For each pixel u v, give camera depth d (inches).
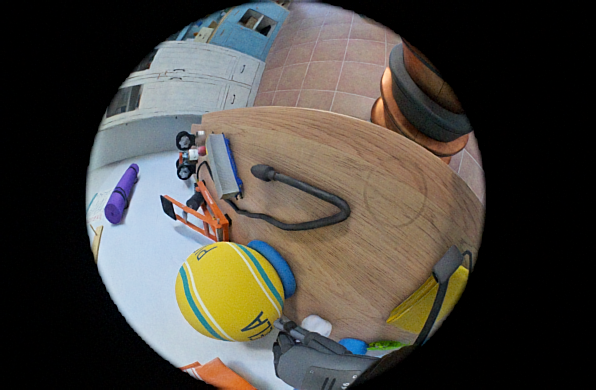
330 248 5.54
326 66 27.13
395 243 3.50
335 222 4.81
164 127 40.73
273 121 6.29
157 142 41.59
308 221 5.92
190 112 36.11
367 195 4.08
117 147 20.85
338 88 28.21
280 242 7.86
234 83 40.99
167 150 48.67
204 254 5.73
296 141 5.64
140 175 23.00
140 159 31.82
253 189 8.66
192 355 2.99
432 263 2.26
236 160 9.60
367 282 4.39
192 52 17.28
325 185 5.17
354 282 4.86
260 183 8.01
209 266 4.91
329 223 4.98
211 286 4.11
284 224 6.88
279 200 7.16
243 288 4.71
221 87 38.48
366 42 13.25
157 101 22.09
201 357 3.30
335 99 30.23
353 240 4.72
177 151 49.96
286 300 9.19
